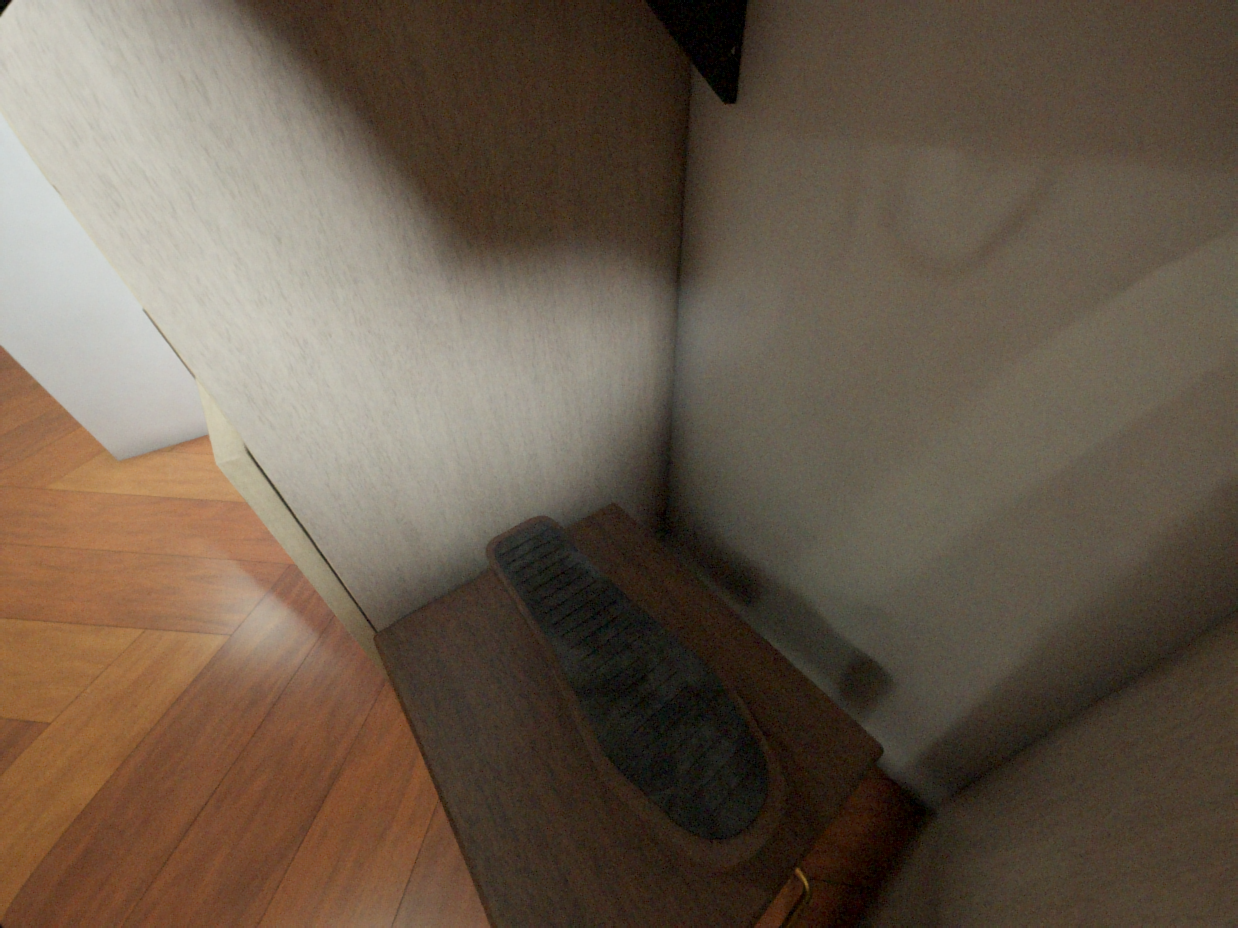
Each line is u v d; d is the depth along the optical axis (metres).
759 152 0.371
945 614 0.418
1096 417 0.281
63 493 0.963
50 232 0.829
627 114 0.372
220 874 0.520
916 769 0.536
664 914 0.298
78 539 0.873
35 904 0.502
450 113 0.301
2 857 0.531
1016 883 0.260
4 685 0.676
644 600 0.468
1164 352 0.249
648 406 0.573
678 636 0.365
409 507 0.433
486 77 0.303
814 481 0.472
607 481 0.599
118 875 0.521
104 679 0.680
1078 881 0.215
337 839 0.539
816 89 0.322
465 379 0.402
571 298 0.427
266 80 0.247
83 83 0.215
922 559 0.413
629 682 0.334
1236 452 0.246
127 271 0.251
